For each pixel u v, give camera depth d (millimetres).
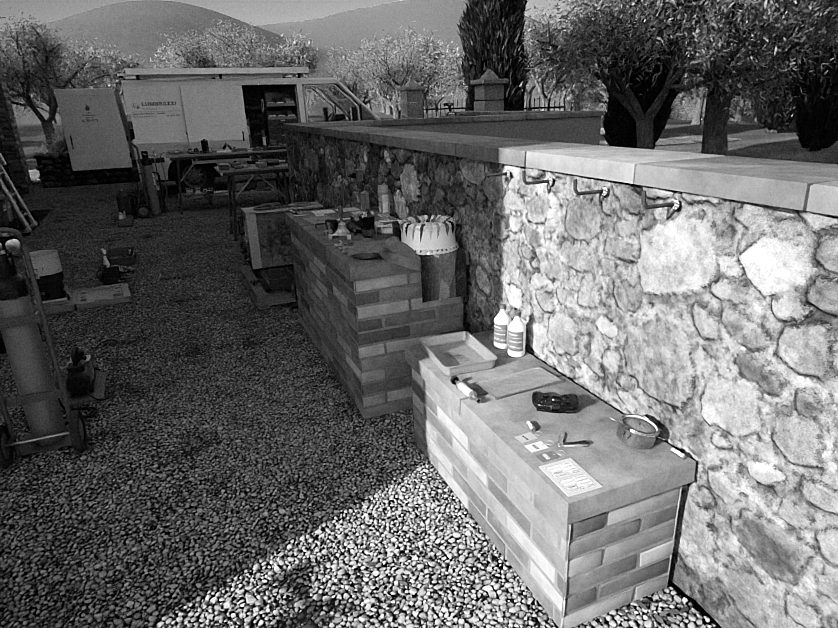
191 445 2773
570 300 2183
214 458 2662
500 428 1912
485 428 1951
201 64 24346
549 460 1735
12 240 2609
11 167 11366
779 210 1389
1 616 1862
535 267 2362
